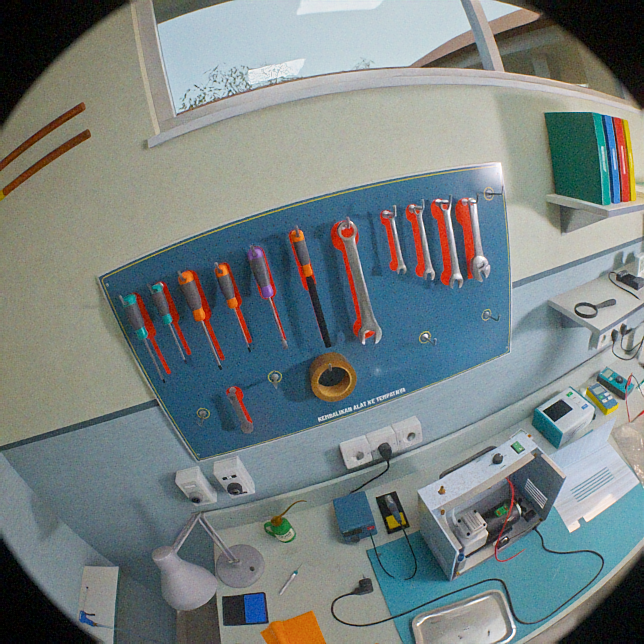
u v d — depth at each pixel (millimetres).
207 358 774
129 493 926
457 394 1021
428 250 740
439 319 867
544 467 730
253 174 643
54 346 678
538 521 747
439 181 712
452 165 716
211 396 818
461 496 709
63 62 393
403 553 835
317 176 673
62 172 522
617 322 756
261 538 988
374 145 666
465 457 1088
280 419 891
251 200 666
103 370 739
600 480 774
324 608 728
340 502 968
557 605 506
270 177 654
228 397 754
